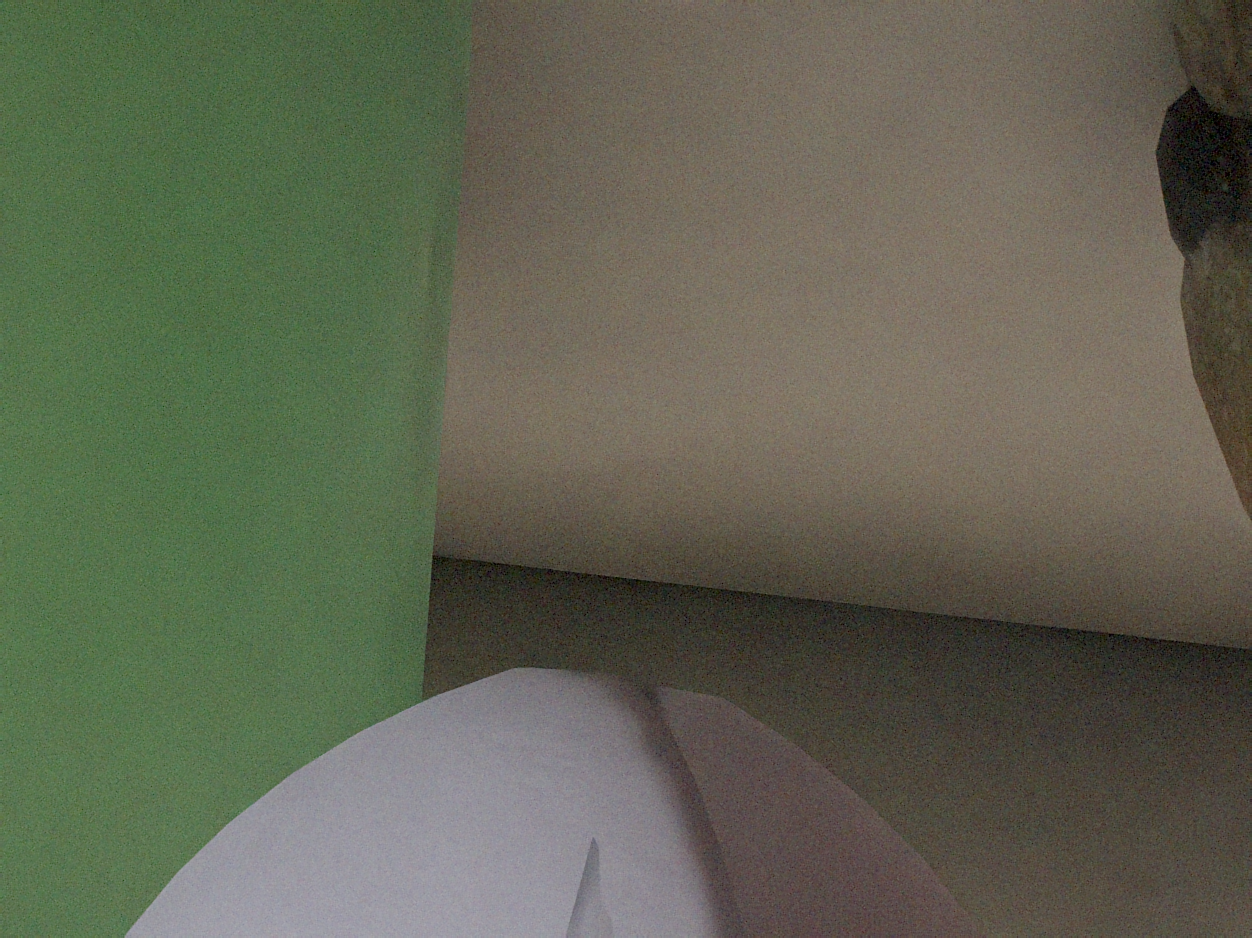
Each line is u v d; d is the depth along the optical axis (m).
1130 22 0.177
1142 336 0.221
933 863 0.280
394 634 0.139
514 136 0.199
